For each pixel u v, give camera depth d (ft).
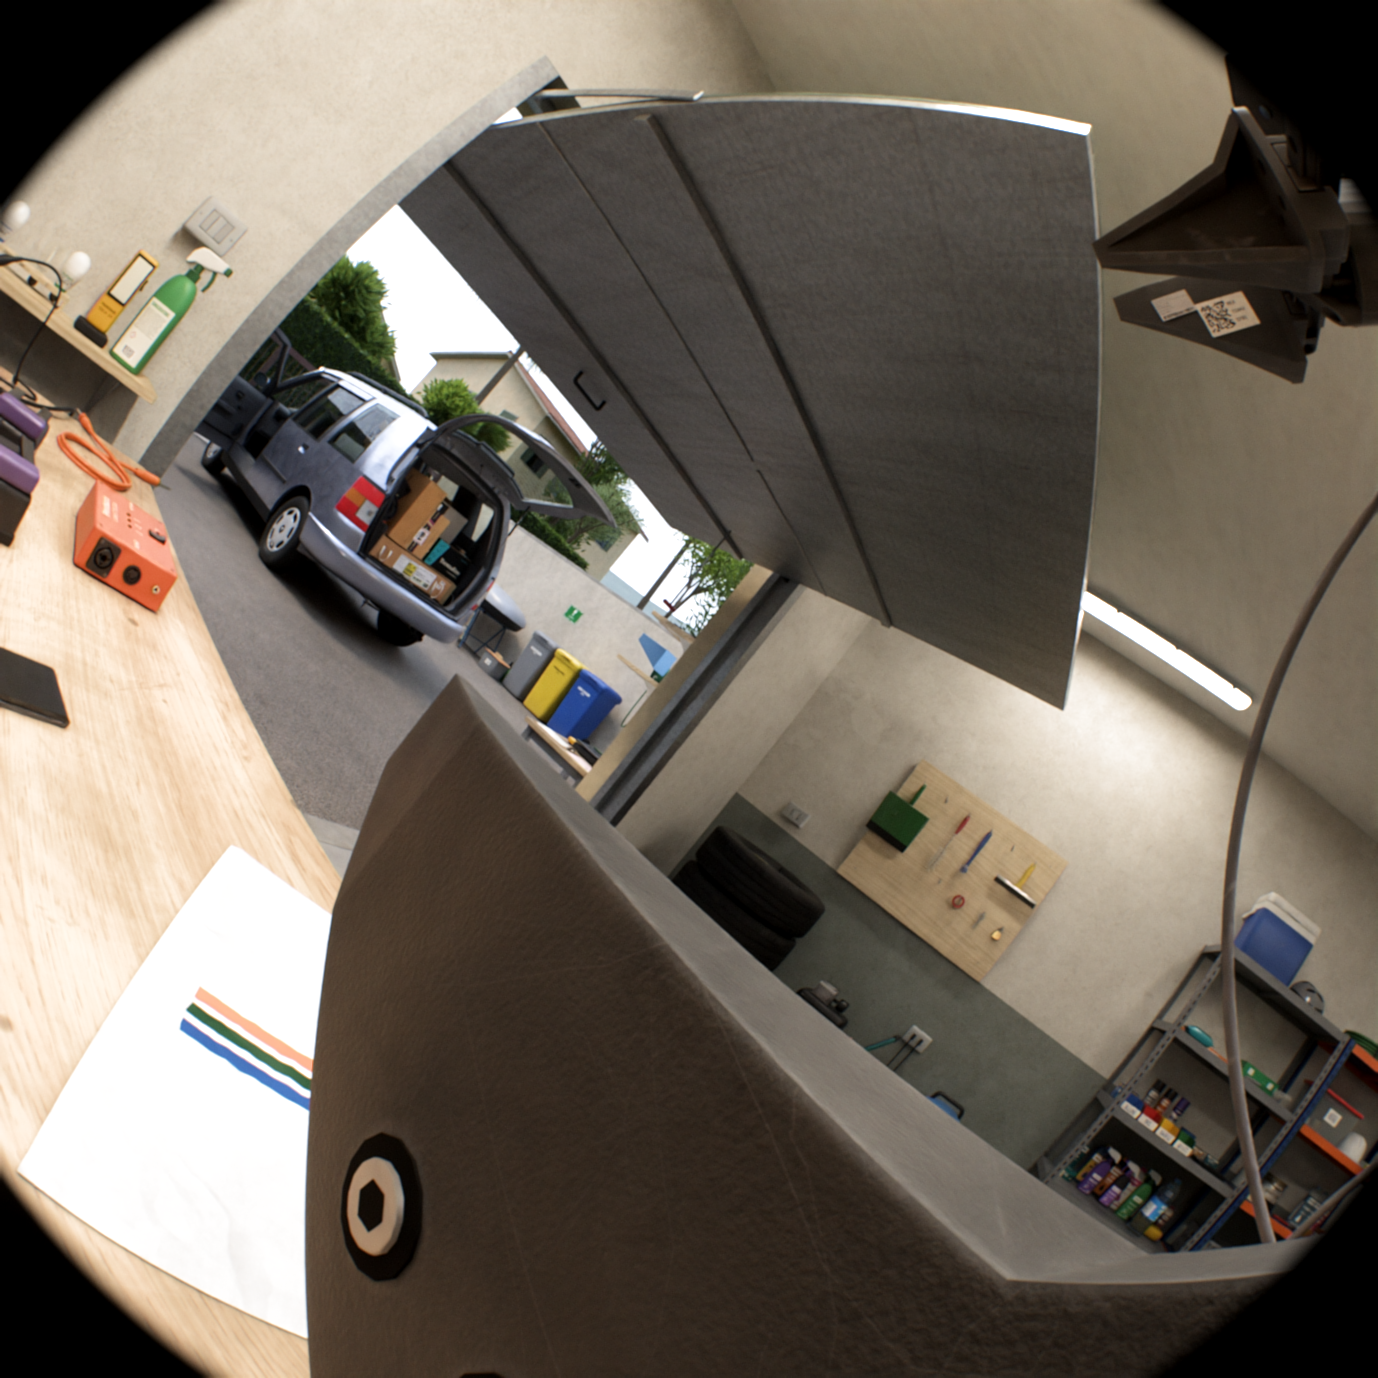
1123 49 2.950
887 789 12.553
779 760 13.506
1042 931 10.682
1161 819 10.445
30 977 0.563
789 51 5.078
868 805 12.588
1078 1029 9.852
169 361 3.838
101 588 1.594
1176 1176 8.091
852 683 13.466
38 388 3.152
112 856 0.891
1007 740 11.997
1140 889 10.225
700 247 4.899
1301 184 0.377
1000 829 11.444
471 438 18.695
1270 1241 0.425
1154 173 3.859
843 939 11.935
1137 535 8.530
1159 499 7.554
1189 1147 7.456
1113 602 10.434
